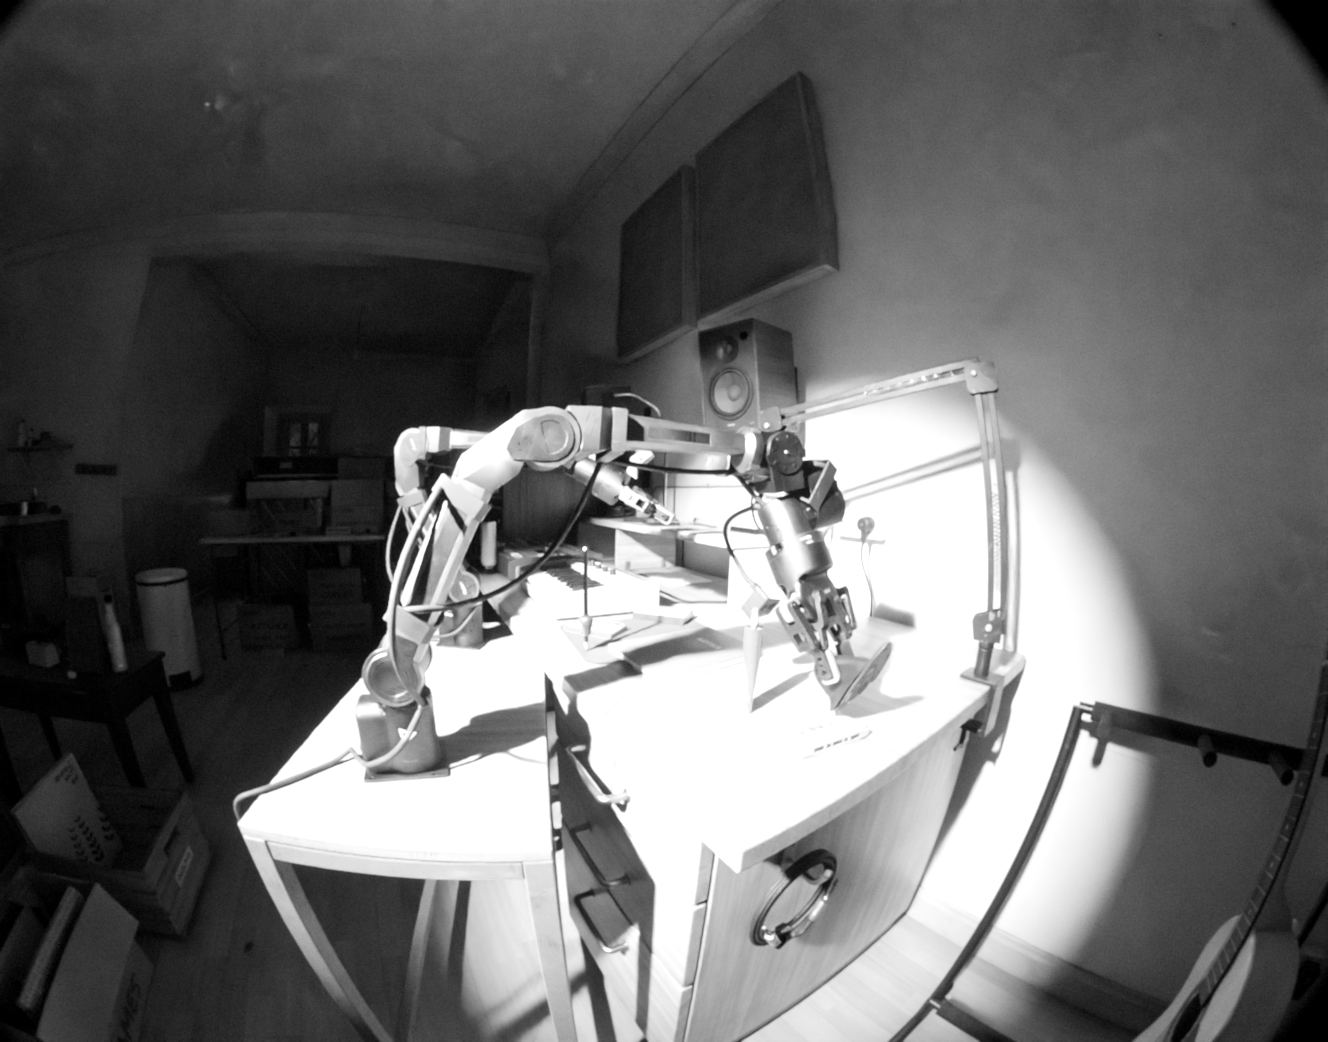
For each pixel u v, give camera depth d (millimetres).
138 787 614
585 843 637
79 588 1484
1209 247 273
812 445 1132
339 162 1801
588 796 610
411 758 410
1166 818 346
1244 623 294
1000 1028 367
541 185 2384
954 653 682
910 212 794
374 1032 305
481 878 323
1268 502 262
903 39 645
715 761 417
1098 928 377
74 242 1210
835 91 881
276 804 311
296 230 2238
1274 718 212
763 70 1097
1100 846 442
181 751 937
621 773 506
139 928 352
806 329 1120
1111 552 519
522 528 1810
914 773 576
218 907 562
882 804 534
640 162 1892
